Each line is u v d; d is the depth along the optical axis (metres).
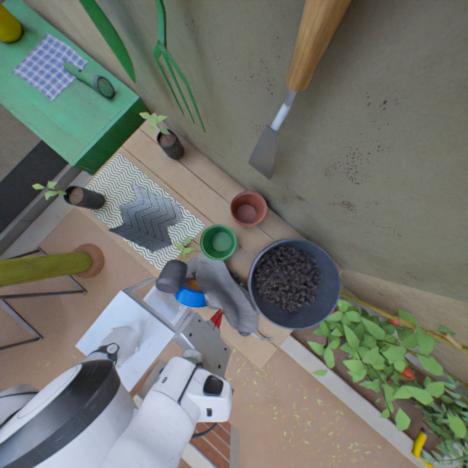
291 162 0.266
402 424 0.469
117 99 0.567
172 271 0.407
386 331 0.533
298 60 0.111
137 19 0.239
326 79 0.139
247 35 0.153
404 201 0.183
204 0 0.154
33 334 1.332
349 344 0.489
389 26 0.096
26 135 1.037
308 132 0.195
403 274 0.312
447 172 0.134
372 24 0.099
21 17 0.592
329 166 0.217
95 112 0.565
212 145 0.445
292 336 0.895
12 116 0.941
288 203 0.412
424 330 0.367
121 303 0.701
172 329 0.703
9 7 0.595
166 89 0.360
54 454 0.141
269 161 0.229
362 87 0.127
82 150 0.557
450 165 0.129
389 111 0.127
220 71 0.212
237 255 0.557
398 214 0.203
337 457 1.256
